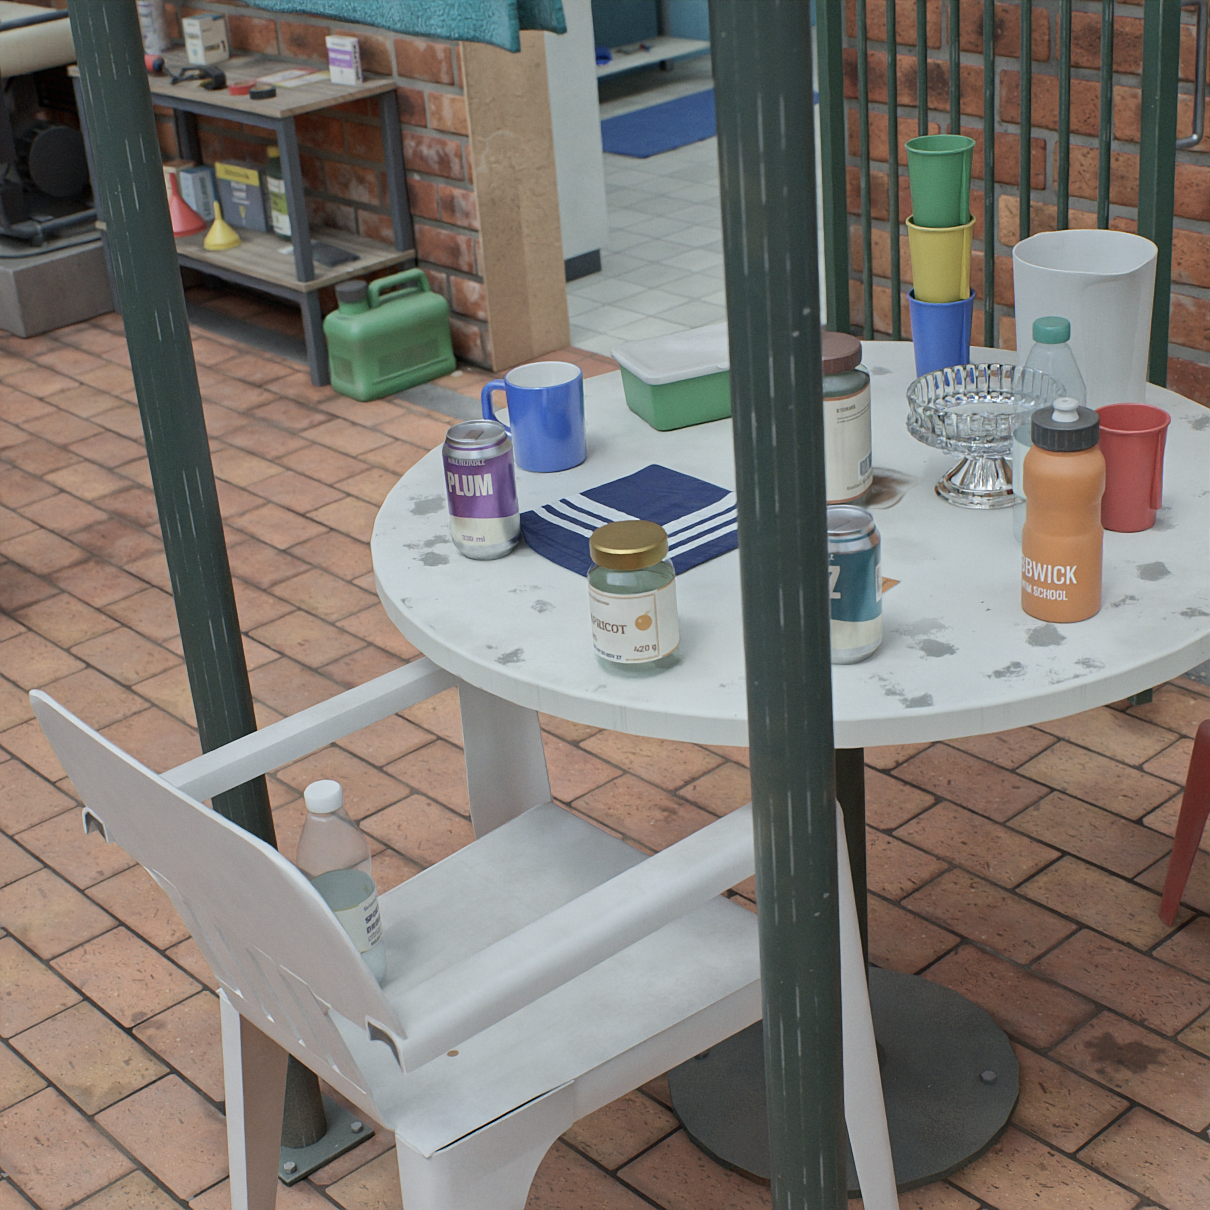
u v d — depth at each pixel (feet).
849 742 5.483
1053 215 10.924
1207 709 10.067
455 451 6.329
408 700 6.634
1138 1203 7.114
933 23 11.073
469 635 6.030
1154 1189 7.156
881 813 9.460
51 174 17.079
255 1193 6.754
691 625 5.979
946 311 7.319
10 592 12.356
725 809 9.593
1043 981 8.258
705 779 9.844
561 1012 6.092
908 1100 7.560
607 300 16.479
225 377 15.539
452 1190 5.625
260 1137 6.680
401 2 4.788
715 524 6.562
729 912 6.457
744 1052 7.890
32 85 17.930
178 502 6.512
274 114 14.302
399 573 6.448
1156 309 8.894
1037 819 9.313
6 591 12.373
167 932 9.033
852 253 12.111
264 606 11.914
